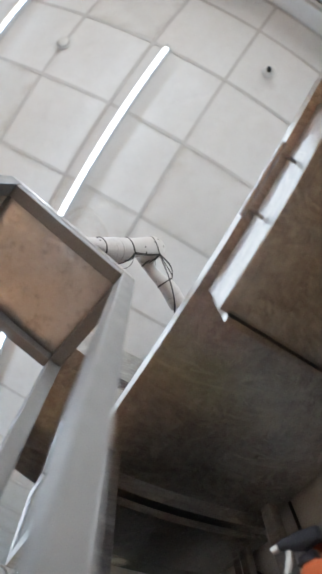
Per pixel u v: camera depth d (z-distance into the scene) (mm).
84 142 2212
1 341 2506
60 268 747
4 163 2237
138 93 2086
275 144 2221
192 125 2192
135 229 2383
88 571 128
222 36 1991
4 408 2771
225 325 720
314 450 828
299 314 589
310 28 1921
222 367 746
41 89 2097
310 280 573
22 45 1980
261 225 587
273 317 590
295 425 798
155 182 2299
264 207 618
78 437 223
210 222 2373
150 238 1315
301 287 576
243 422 789
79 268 748
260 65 2052
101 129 2195
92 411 262
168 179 2294
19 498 3117
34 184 2286
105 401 289
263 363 746
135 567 661
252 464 831
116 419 781
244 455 820
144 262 1356
